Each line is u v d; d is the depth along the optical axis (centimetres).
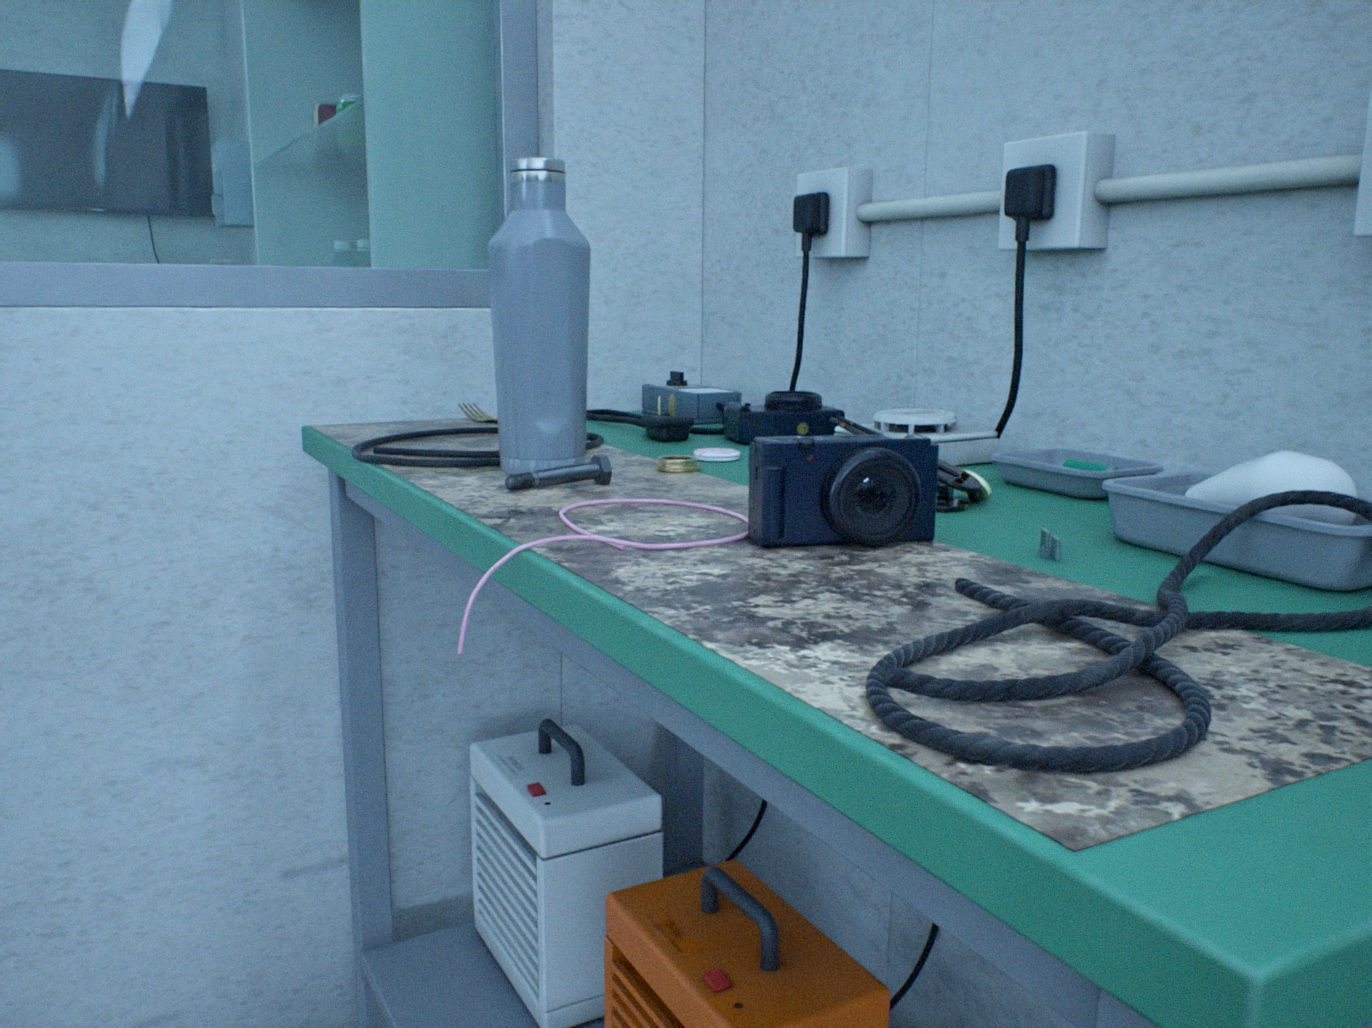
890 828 34.8
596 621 53.7
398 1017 114.1
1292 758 35.1
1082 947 28.3
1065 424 93.5
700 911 91.4
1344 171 69.7
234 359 118.9
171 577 119.6
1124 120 85.9
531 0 132.3
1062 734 36.9
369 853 124.2
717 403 123.1
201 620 121.8
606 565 59.0
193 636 121.7
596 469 82.7
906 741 36.2
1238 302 78.8
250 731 126.4
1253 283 77.7
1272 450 77.6
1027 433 97.3
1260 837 30.1
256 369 120.1
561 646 66.2
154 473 117.1
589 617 54.4
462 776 139.8
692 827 144.6
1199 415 82.3
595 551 62.2
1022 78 94.4
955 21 100.7
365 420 126.5
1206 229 80.5
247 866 128.9
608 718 148.4
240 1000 131.2
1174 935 25.8
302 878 132.2
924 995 116.5
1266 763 34.7
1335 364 73.2
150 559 118.3
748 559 60.6
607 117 134.0
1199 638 47.4
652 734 152.2
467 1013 114.9
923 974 116.4
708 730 51.1
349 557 117.4
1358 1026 26.4
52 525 113.4
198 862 126.2
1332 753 35.5
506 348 85.2
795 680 41.8
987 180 98.9
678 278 142.2
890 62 108.8
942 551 63.0
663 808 155.1
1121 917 27.1
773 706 40.3
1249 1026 24.3
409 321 127.0
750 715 41.7
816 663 43.7
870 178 112.4
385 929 126.6
